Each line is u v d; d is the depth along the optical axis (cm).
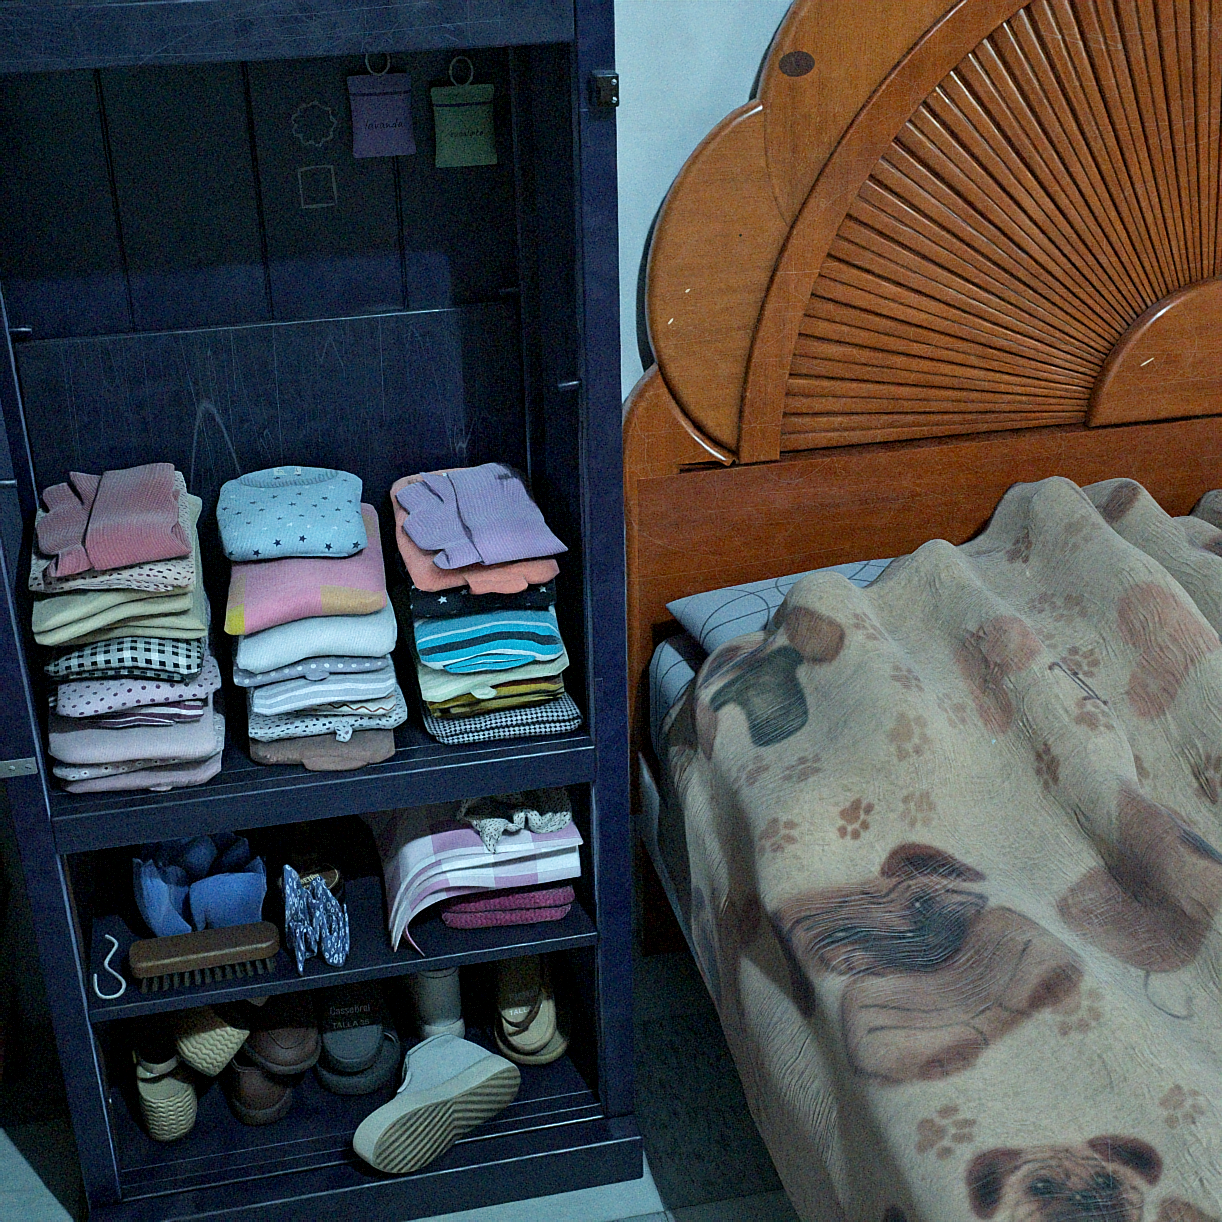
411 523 173.6
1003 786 164.6
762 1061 156.2
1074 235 199.1
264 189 177.0
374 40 139.8
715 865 172.6
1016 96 190.6
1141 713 169.2
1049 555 185.5
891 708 161.2
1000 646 167.4
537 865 180.7
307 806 167.8
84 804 164.5
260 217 178.4
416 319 184.5
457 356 186.8
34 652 178.5
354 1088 194.7
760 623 185.7
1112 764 159.5
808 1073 149.0
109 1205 182.3
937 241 195.7
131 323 180.0
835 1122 144.2
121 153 172.5
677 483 198.8
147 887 176.7
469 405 189.0
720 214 187.9
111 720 163.8
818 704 168.0
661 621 205.9
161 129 172.4
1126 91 193.1
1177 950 146.9
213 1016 185.0
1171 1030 136.5
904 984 144.0
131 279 177.8
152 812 164.4
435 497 177.9
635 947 228.5
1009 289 200.4
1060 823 162.2
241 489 179.6
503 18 141.3
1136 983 143.2
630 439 195.3
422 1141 184.5
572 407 172.3
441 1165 186.3
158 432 182.8
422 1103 183.8
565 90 157.9
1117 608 173.6
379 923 184.1
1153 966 146.0
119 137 171.9
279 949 180.5
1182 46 192.4
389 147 175.5
